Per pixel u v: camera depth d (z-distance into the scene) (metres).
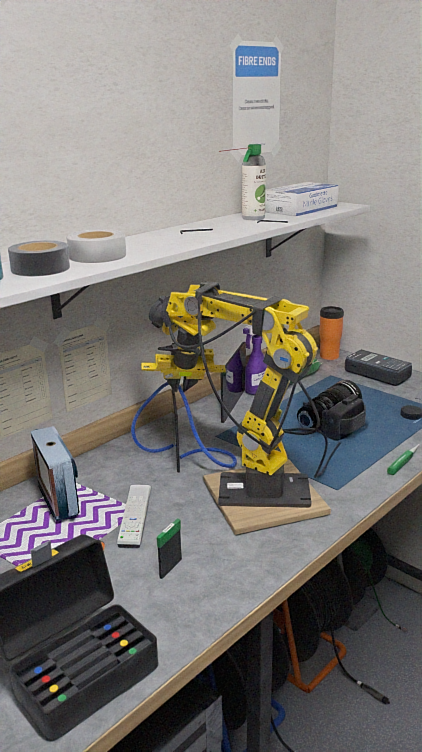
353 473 1.638
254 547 1.387
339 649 2.283
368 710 2.058
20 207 1.457
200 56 1.712
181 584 1.288
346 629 2.366
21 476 1.629
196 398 2.034
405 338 2.241
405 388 2.092
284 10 1.890
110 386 1.790
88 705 1.009
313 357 1.361
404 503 2.458
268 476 1.477
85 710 1.007
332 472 1.644
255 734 1.486
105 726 1.004
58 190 1.514
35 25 1.371
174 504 1.535
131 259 1.460
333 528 1.440
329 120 2.181
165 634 1.171
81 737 0.988
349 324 2.382
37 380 1.612
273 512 1.467
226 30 1.752
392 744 1.951
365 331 2.344
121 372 1.808
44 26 1.386
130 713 1.026
